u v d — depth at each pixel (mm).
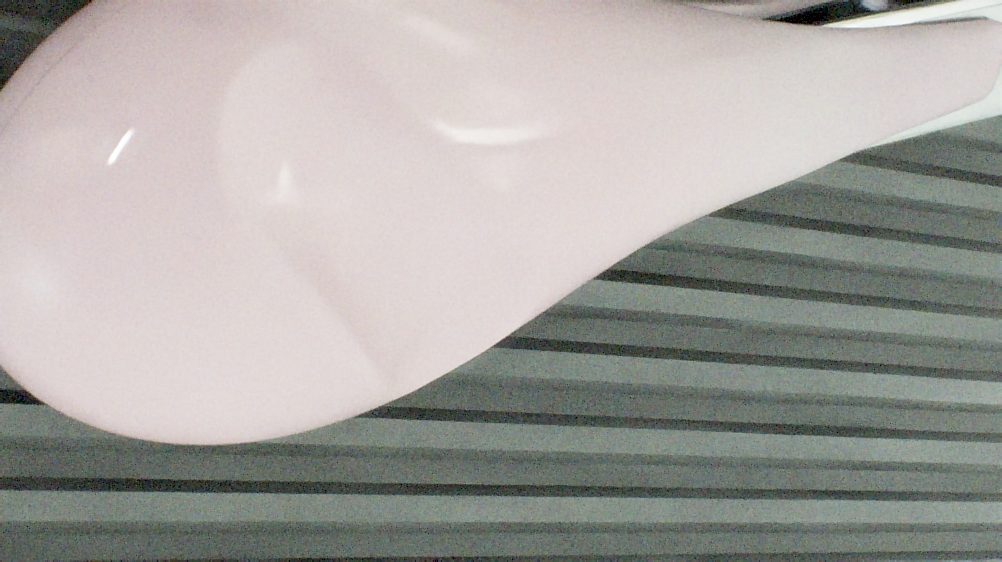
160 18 147
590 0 167
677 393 213
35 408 170
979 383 241
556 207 163
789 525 230
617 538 214
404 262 159
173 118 146
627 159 167
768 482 225
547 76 161
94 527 177
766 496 226
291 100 150
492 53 157
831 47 181
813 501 231
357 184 154
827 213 217
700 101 171
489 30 158
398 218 157
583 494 210
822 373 225
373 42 152
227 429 157
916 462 239
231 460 183
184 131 146
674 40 171
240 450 183
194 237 147
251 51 148
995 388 243
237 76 147
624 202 168
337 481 191
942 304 232
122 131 145
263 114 149
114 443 175
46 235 145
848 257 221
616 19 167
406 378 166
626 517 214
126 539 179
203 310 149
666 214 173
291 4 150
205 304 149
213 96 146
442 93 155
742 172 177
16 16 158
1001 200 232
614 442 210
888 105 187
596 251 169
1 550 172
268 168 149
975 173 228
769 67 176
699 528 221
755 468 223
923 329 232
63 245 145
